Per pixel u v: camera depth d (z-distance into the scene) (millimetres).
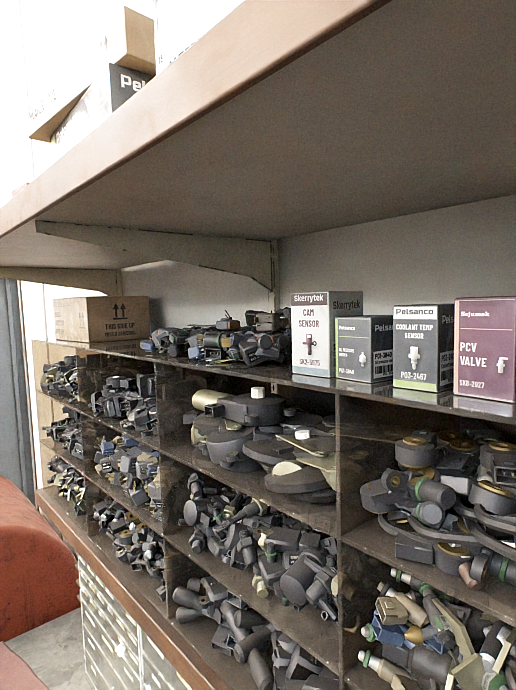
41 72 1601
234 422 580
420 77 210
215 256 681
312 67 198
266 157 318
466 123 268
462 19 168
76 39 1335
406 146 305
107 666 1187
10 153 2025
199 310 959
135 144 262
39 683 1239
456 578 442
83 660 1314
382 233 601
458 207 522
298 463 475
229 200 447
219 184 386
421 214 557
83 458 959
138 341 1199
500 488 334
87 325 952
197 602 619
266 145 294
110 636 1094
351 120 257
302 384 633
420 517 348
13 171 2015
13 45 1832
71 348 1625
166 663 907
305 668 503
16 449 3003
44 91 723
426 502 339
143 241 604
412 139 292
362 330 404
